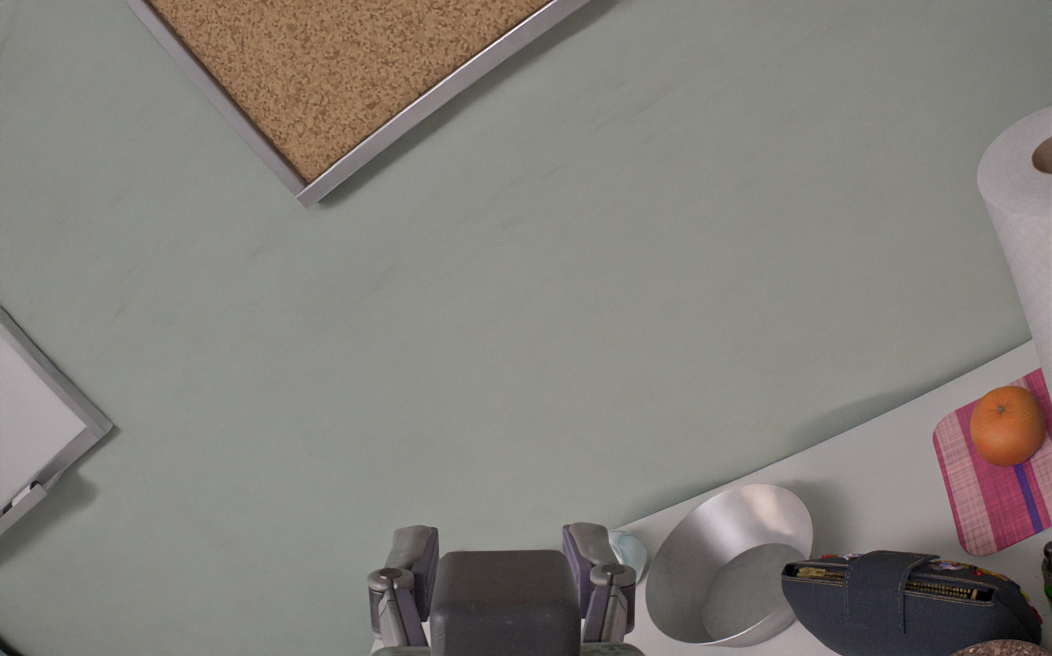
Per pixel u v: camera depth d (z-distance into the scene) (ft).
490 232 2.132
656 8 1.736
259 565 3.175
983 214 1.871
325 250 2.240
